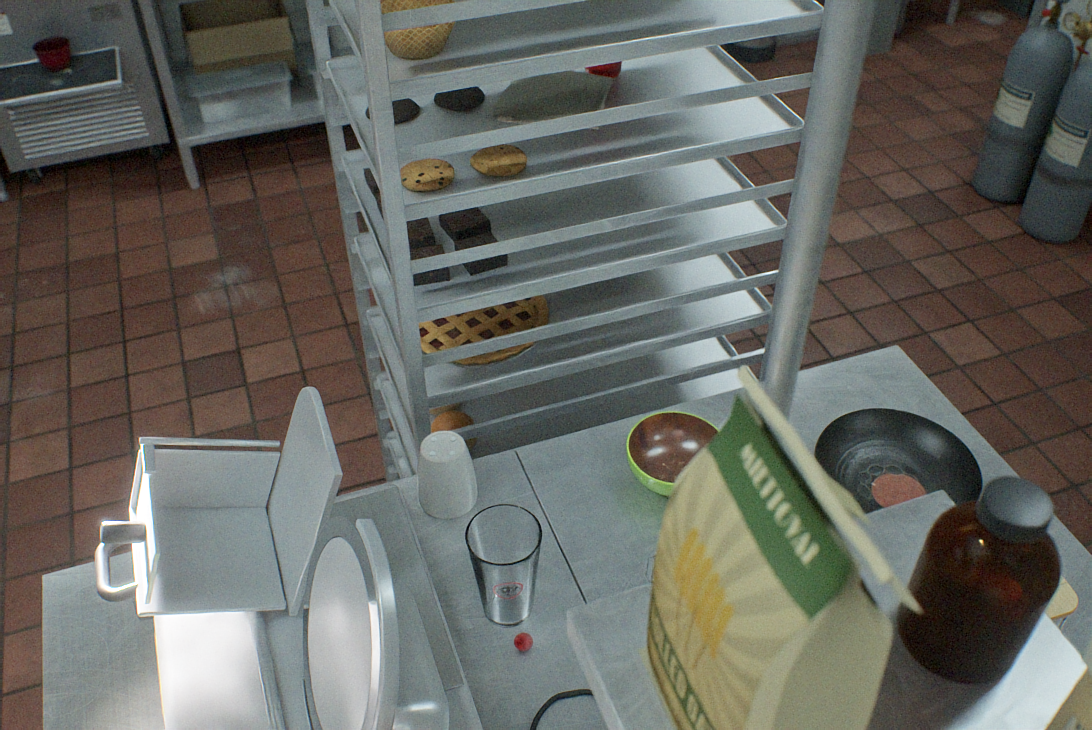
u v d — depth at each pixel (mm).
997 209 3525
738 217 1620
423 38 1240
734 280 1646
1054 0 3133
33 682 2189
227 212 3538
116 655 1218
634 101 1549
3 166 3792
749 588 475
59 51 3217
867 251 3340
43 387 2885
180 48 3973
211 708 1074
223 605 1115
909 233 3415
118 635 1239
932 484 1384
